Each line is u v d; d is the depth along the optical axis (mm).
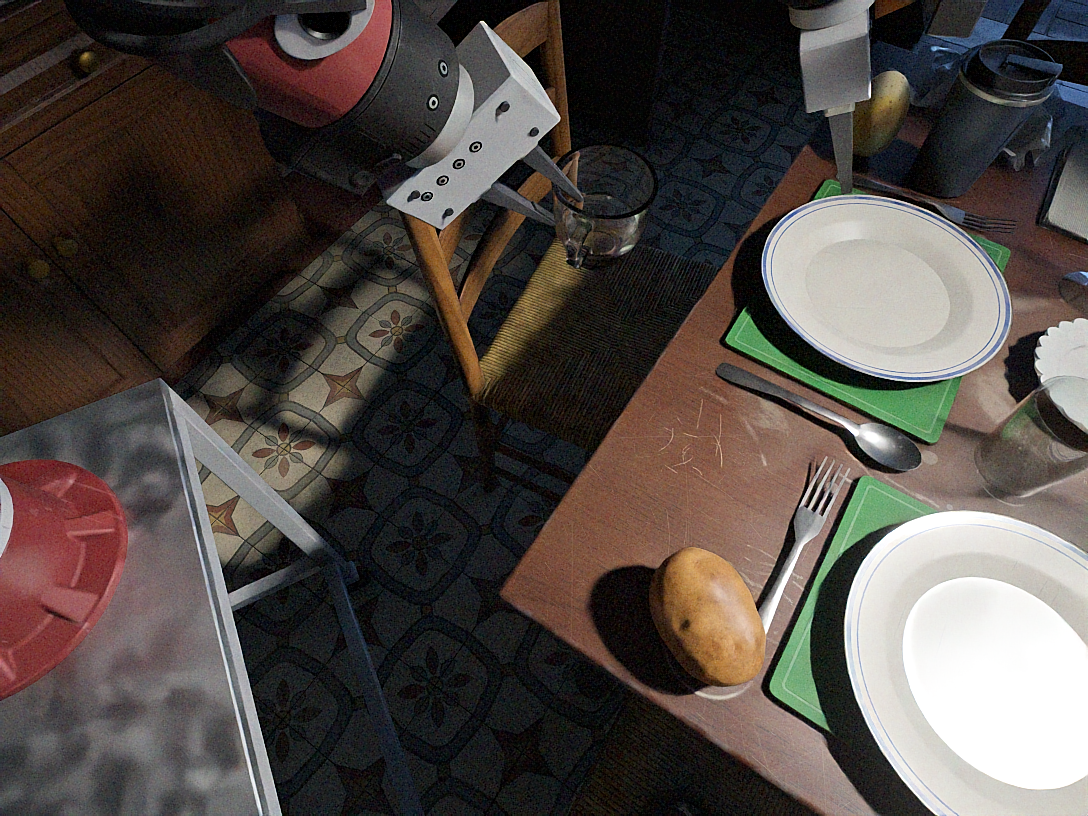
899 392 603
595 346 1037
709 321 655
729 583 456
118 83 1064
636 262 1122
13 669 480
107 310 1242
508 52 368
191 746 463
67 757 460
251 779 452
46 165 1032
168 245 1288
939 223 687
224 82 259
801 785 447
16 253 1056
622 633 500
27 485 520
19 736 467
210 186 1305
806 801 443
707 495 558
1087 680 471
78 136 1051
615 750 741
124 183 1153
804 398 608
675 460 576
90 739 466
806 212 697
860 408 595
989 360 628
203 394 1507
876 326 637
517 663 1199
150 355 1377
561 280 1102
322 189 1859
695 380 619
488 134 373
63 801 446
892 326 637
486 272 932
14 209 1023
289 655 1209
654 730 750
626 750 739
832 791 445
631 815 707
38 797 447
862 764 453
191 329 1437
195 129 1219
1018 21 954
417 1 378
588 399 981
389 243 1748
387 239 1756
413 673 1191
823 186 747
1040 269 687
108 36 228
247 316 1623
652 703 482
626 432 590
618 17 1686
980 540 512
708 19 2296
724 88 2089
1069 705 462
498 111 361
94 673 488
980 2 418
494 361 1017
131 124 1121
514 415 984
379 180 392
